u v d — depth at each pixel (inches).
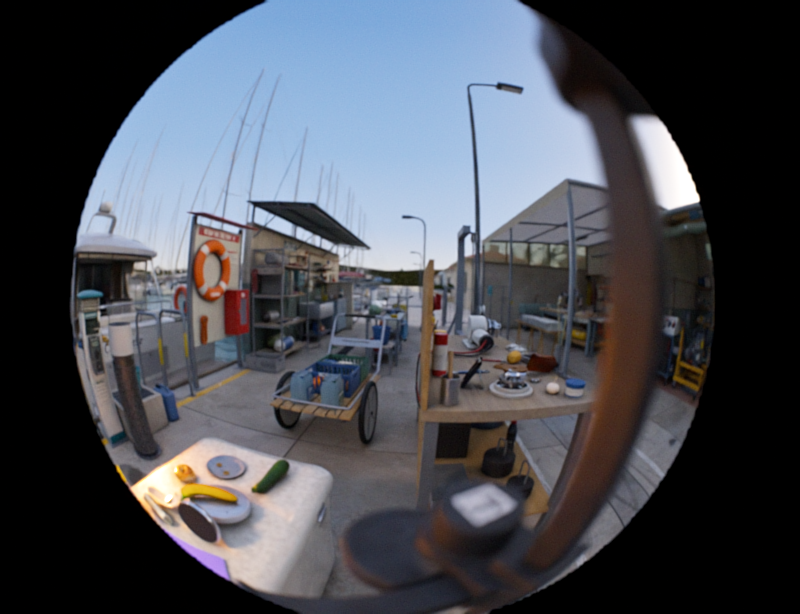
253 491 25.03
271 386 127.37
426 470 38.49
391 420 102.24
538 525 37.99
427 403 39.95
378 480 64.59
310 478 31.50
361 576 6.56
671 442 41.42
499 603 3.47
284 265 164.61
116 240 115.94
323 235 290.73
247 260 160.31
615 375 4.32
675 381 85.01
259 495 25.62
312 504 26.51
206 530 13.83
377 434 90.78
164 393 71.66
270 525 20.75
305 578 19.20
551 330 167.16
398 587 5.71
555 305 328.07
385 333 161.99
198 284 107.44
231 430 79.33
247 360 150.40
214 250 117.38
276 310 199.53
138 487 13.63
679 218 76.49
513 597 3.23
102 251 94.86
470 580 5.11
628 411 3.81
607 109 3.61
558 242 342.86
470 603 4.32
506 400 40.01
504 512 7.18
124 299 150.21
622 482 41.79
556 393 40.87
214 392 107.91
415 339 273.30
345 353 206.99
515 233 294.96
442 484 45.83
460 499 8.31
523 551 5.54
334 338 121.19
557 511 4.79
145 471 37.45
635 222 3.82
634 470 43.75
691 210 54.53
